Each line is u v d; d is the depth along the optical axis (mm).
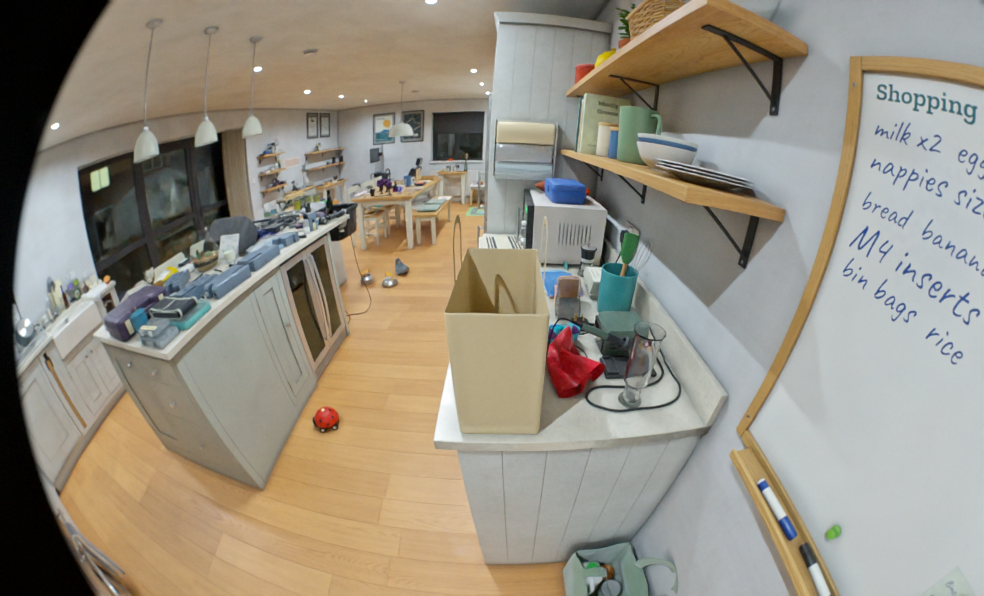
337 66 2274
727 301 648
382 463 1420
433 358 2229
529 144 1528
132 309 593
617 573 1008
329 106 4738
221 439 854
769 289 513
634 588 833
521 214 1785
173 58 586
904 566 126
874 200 261
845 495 272
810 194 393
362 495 1231
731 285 633
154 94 789
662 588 735
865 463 255
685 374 780
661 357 902
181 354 683
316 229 1821
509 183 1691
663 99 878
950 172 133
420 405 1824
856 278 308
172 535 546
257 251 1280
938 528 105
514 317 497
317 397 1718
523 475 696
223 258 1348
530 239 1375
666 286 947
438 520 1207
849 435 295
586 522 879
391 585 884
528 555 1012
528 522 839
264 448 1155
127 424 839
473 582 973
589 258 1324
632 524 940
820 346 375
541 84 1435
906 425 204
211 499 861
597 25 1262
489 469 673
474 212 6133
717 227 678
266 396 1248
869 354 282
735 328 617
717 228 678
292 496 1099
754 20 290
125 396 998
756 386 537
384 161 6388
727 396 627
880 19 142
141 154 500
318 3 927
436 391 1947
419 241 4283
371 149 5700
